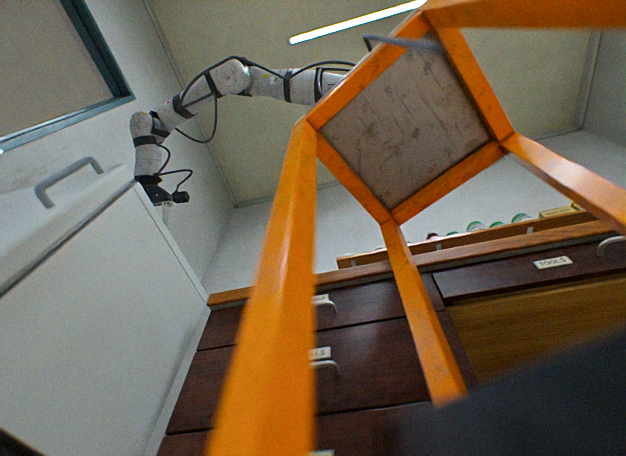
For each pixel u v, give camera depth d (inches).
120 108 60.98
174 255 31.80
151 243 28.72
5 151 38.69
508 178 81.70
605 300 25.81
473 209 74.31
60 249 20.03
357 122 24.24
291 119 96.32
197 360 27.23
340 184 103.21
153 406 24.98
